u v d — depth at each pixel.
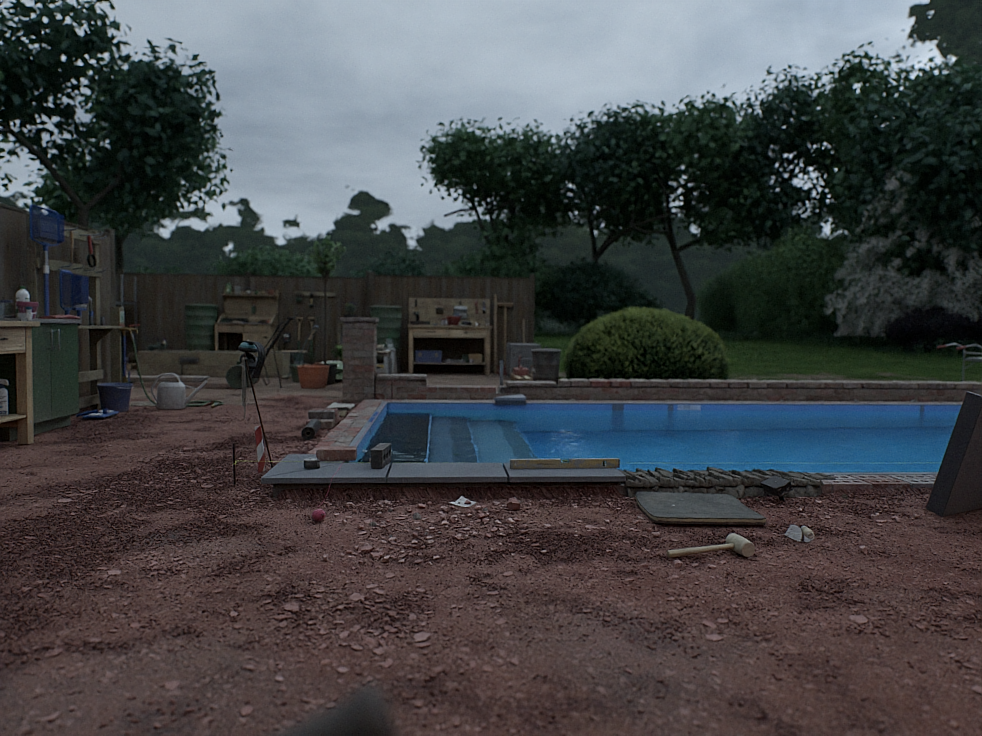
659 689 1.607
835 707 1.549
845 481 3.670
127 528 2.821
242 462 4.198
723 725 1.473
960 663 1.767
